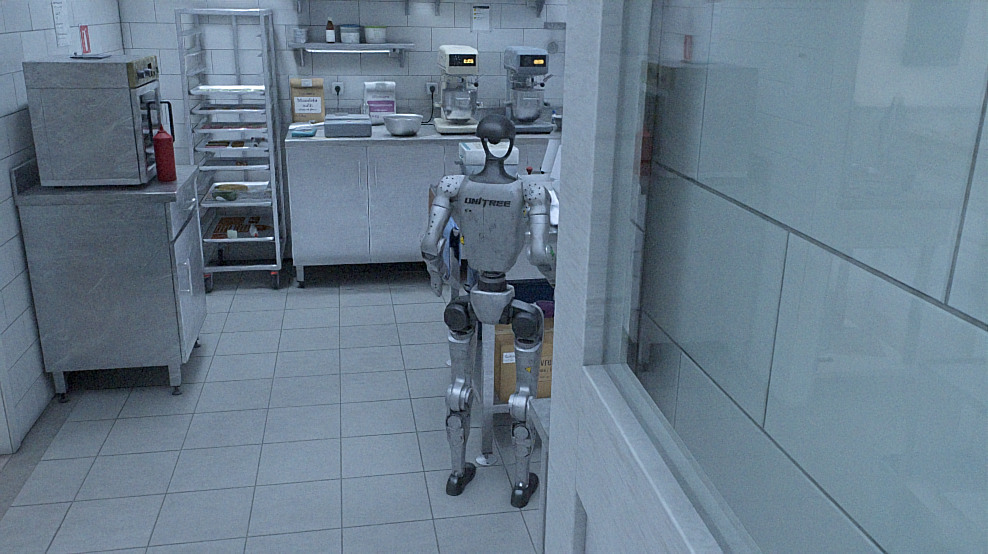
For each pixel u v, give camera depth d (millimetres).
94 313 3395
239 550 2581
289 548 2595
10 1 3254
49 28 3683
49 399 3496
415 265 5430
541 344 2732
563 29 5400
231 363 3909
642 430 591
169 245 3371
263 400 3554
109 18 4663
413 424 3376
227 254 5437
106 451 3129
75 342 3417
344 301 4750
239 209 5362
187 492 2880
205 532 2665
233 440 3226
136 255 3355
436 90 5322
